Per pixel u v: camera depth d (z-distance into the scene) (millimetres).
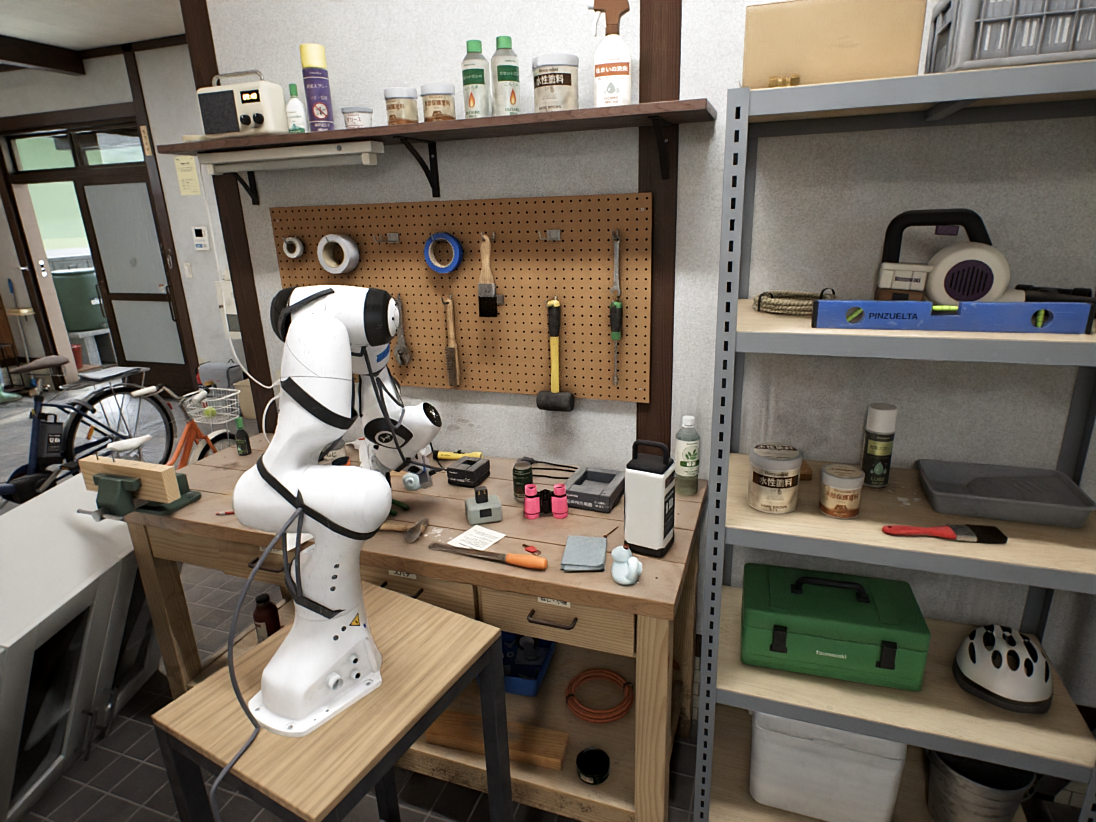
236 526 1606
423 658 1140
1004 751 1289
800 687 1467
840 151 1451
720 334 1229
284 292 1085
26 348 6304
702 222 1596
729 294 1201
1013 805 1459
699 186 1573
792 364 1625
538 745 1640
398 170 1830
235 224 2073
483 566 1388
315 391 980
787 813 1622
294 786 893
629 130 1589
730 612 1744
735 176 1137
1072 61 944
